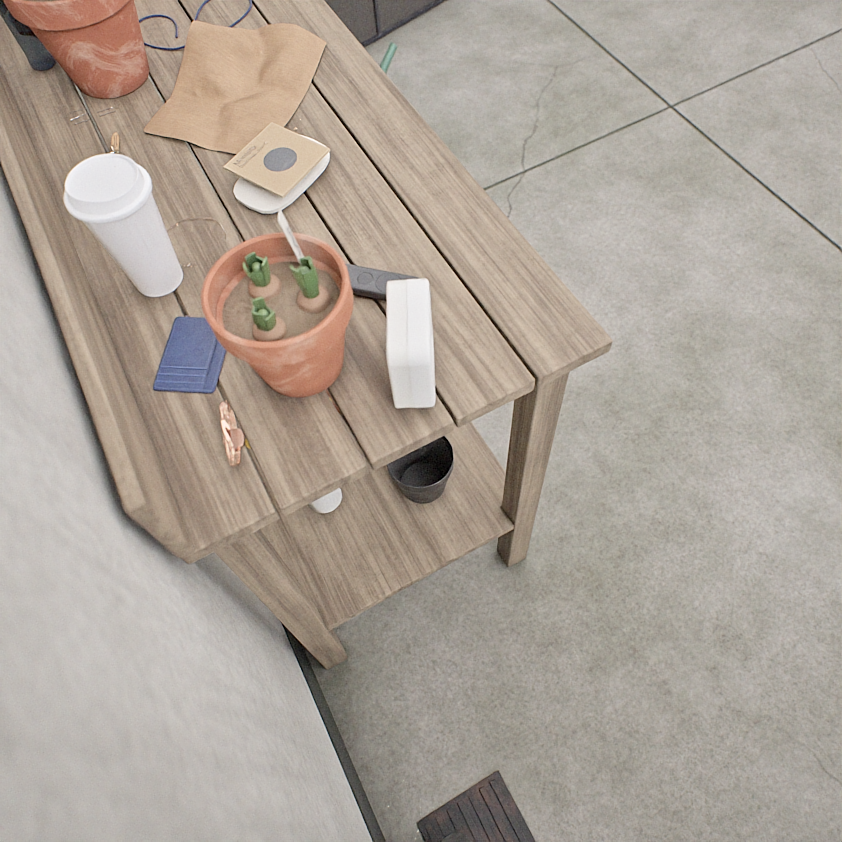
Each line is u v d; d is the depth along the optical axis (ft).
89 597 1.520
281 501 2.438
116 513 2.030
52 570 1.400
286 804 2.351
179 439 2.584
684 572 5.033
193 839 1.451
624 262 6.517
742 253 6.491
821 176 6.919
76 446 1.971
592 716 4.593
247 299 2.438
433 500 4.467
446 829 4.300
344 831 3.170
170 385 2.697
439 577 5.106
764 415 5.635
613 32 8.268
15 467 1.474
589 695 4.657
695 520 5.224
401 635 4.913
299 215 3.136
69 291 2.461
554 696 4.664
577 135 7.424
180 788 1.509
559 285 2.856
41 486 1.563
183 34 3.869
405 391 2.453
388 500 4.504
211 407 2.647
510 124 7.572
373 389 2.650
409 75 8.086
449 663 4.802
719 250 6.525
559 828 4.296
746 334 6.037
